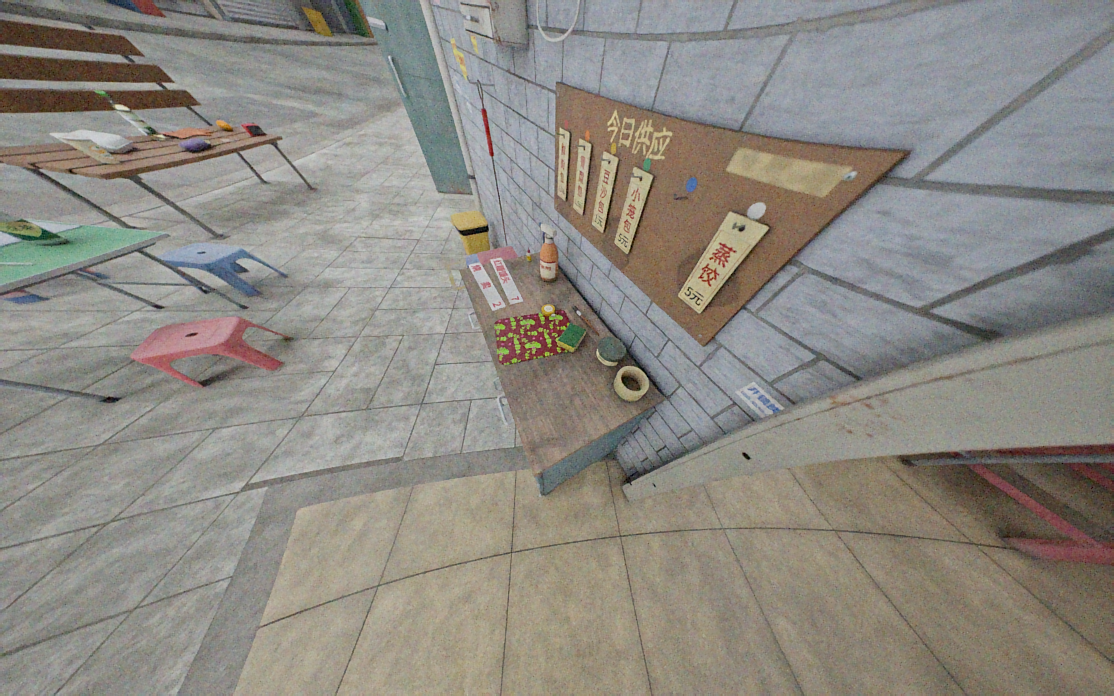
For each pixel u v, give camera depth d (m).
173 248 2.230
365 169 3.769
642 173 0.522
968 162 0.261
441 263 2.388
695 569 1.067
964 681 1.029
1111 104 0.230
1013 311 0.268
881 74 0.282
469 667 0.906
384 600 0.985
